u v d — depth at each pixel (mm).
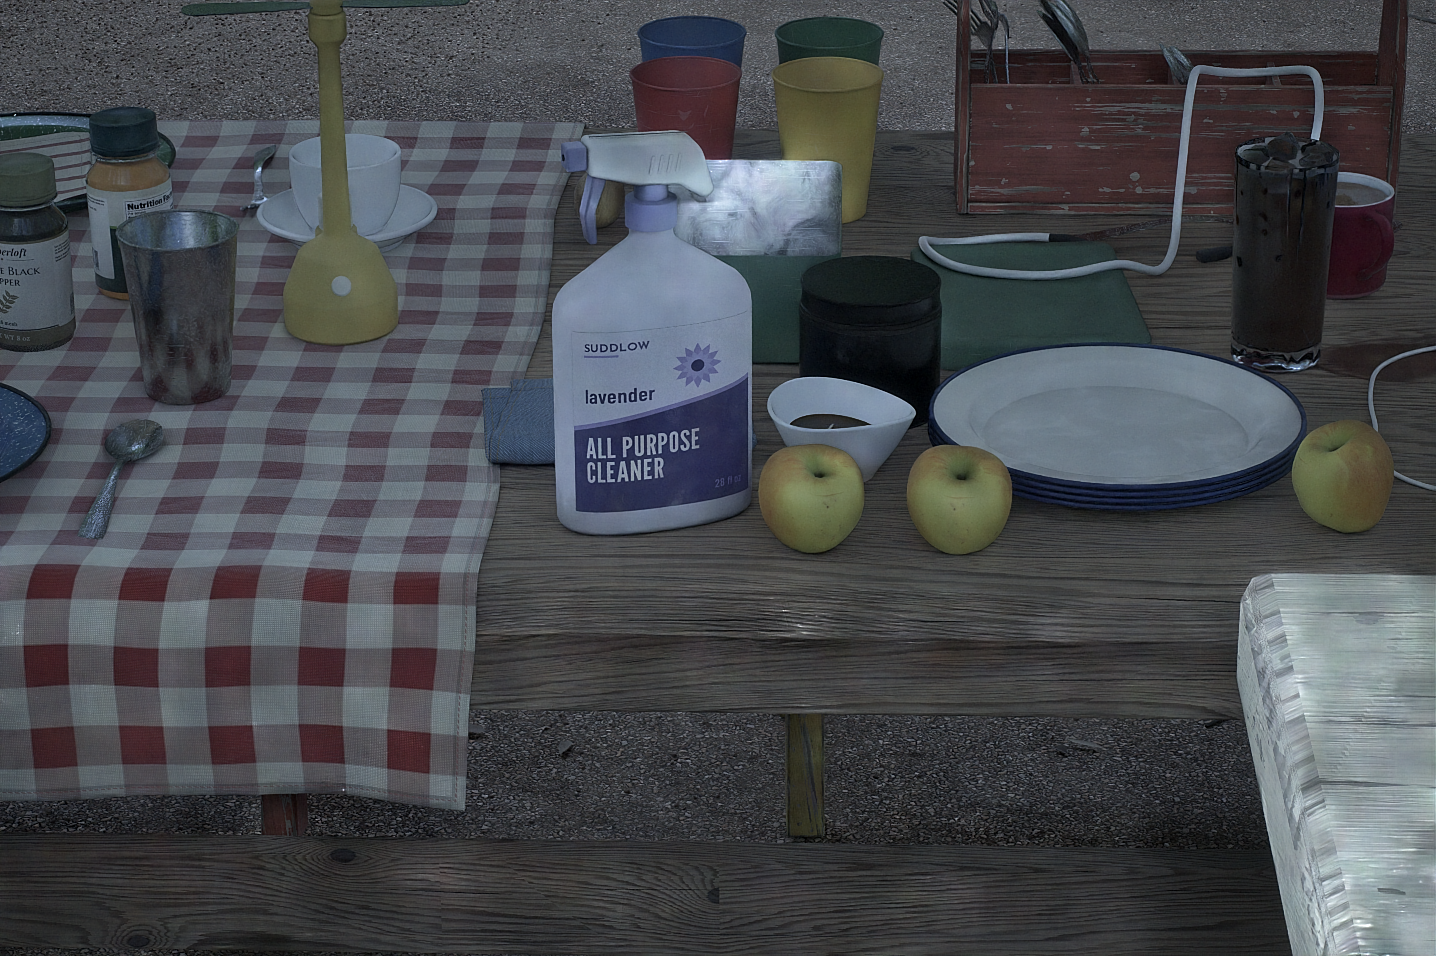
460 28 6144
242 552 2441
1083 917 3002
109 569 2415
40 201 2738
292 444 2613
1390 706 595
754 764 3767
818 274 2644
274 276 2923
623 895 3011
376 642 2413
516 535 2471
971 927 3010
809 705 2505
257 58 5995
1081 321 2778
